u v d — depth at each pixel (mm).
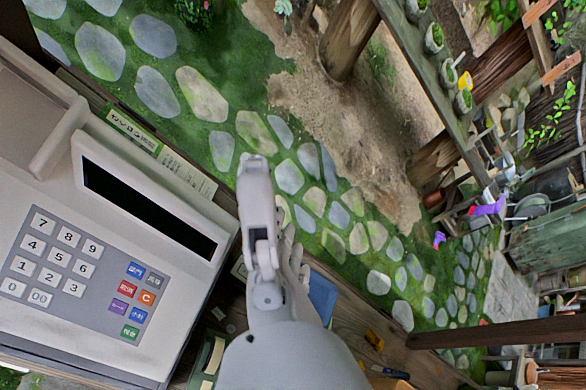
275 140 1514
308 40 1638
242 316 587
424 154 2021
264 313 140
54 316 328
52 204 305
